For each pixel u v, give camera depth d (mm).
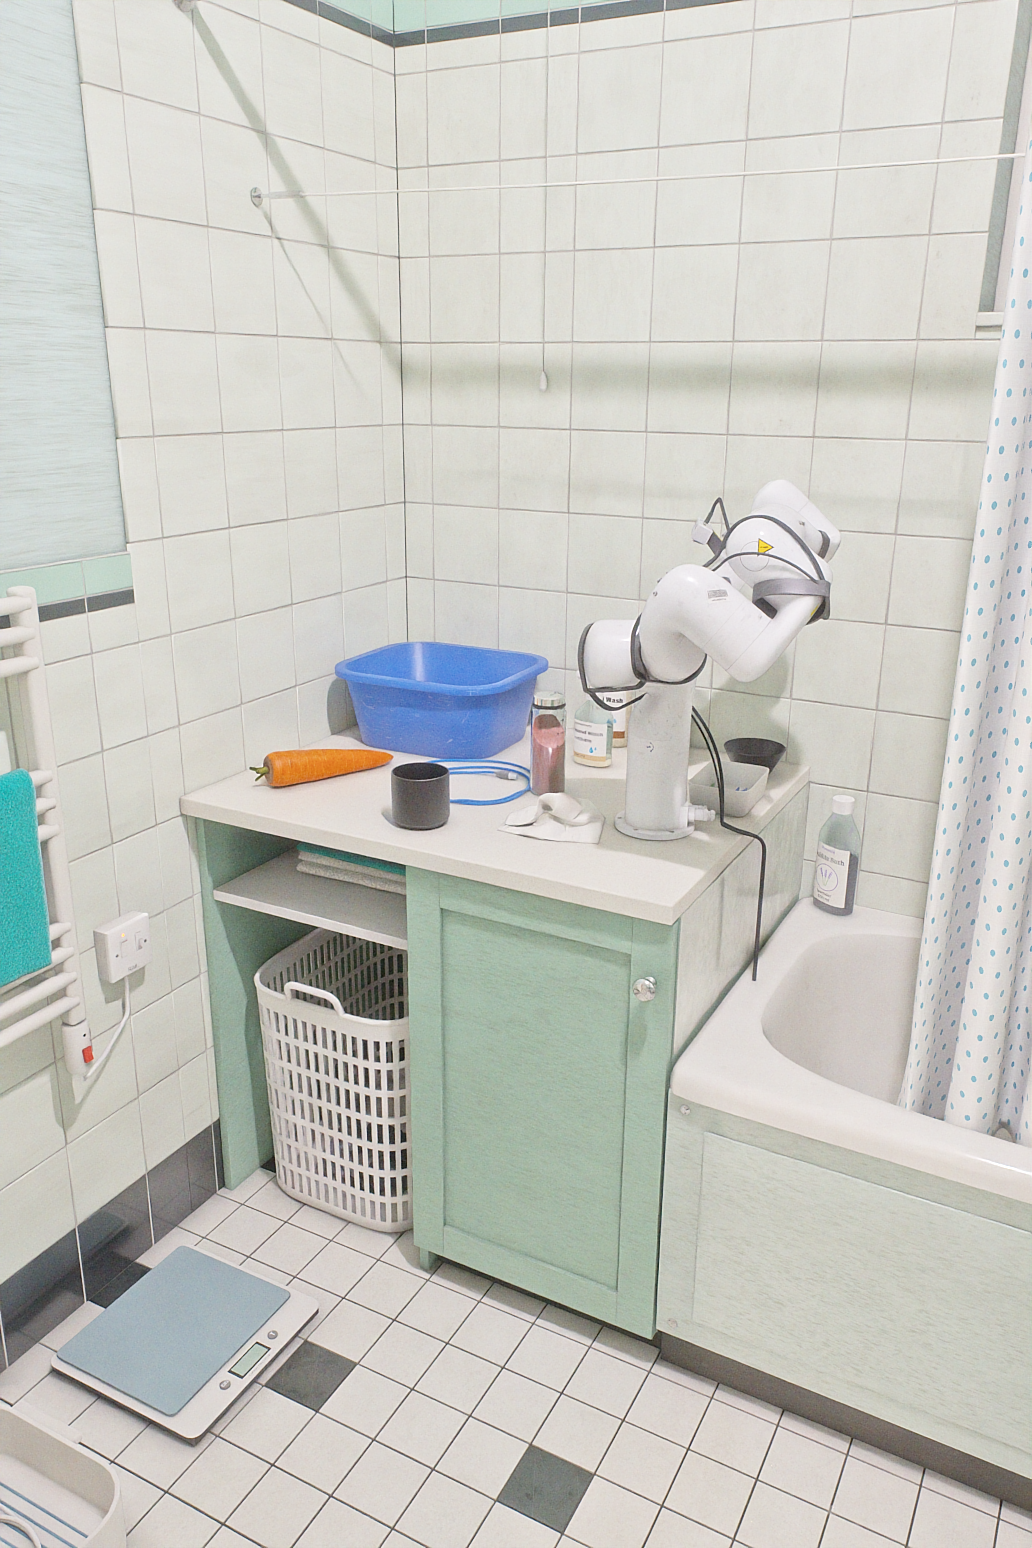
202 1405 1758
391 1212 2192
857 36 1823
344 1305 1977
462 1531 1598
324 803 1953
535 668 2231
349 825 1859
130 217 1709
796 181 1918
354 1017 1995
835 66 1849
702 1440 1736
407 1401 1795
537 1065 1800
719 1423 1764
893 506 1984
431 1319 1949
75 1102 1884
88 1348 1850
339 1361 1867
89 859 1828
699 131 1967
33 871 1624
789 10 1857
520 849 1772
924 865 2128
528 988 1768
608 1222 1819
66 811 1773
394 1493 1650
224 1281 1986
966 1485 1674
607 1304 1855
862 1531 1605
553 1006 1755
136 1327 1890
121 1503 1537
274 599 2117
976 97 1773
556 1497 1647
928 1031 1570
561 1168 1834
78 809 1793
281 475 2082
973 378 1876
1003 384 1292
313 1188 2182
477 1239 1953
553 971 1737
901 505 1978
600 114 2035
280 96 1938
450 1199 1966
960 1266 1545
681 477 2142
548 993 1753
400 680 2133
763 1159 1642
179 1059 2086
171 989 2040
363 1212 2191
